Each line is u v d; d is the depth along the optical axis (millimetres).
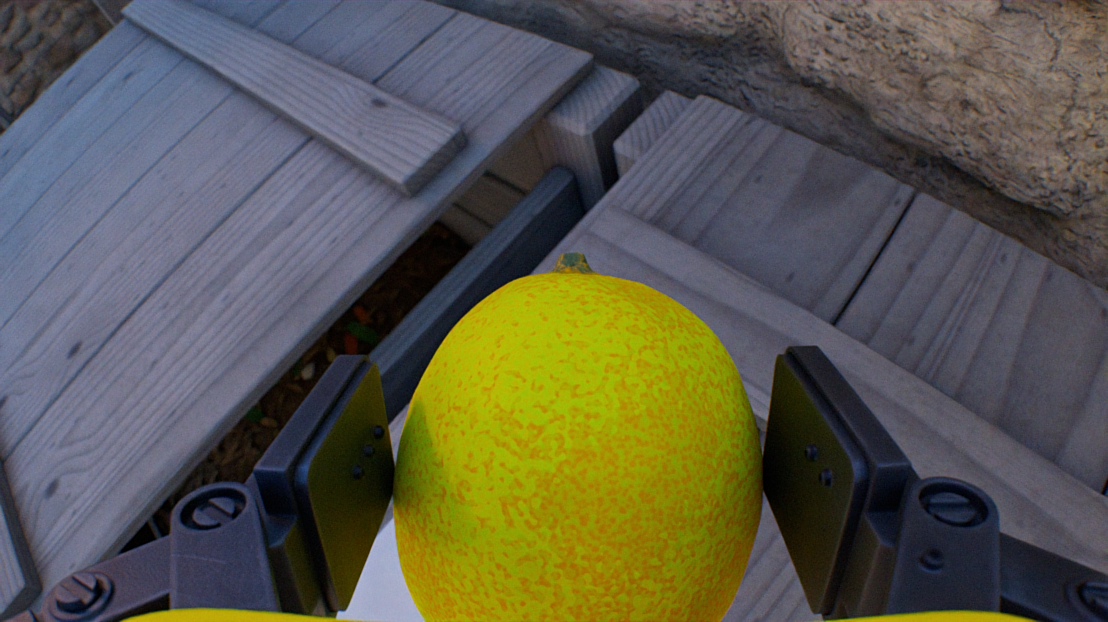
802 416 95
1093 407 232
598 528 93
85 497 380
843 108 448
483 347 109
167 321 441
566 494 94
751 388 277
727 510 100
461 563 100
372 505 111
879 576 70
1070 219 336
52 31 2872
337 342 948
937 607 52
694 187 365
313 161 484
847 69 396
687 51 542
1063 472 211
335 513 93
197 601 62
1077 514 201
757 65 491
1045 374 248
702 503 96
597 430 95
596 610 93
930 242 302
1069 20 262
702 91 569
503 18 677
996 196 389
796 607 239
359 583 300
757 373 280
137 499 366
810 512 90
